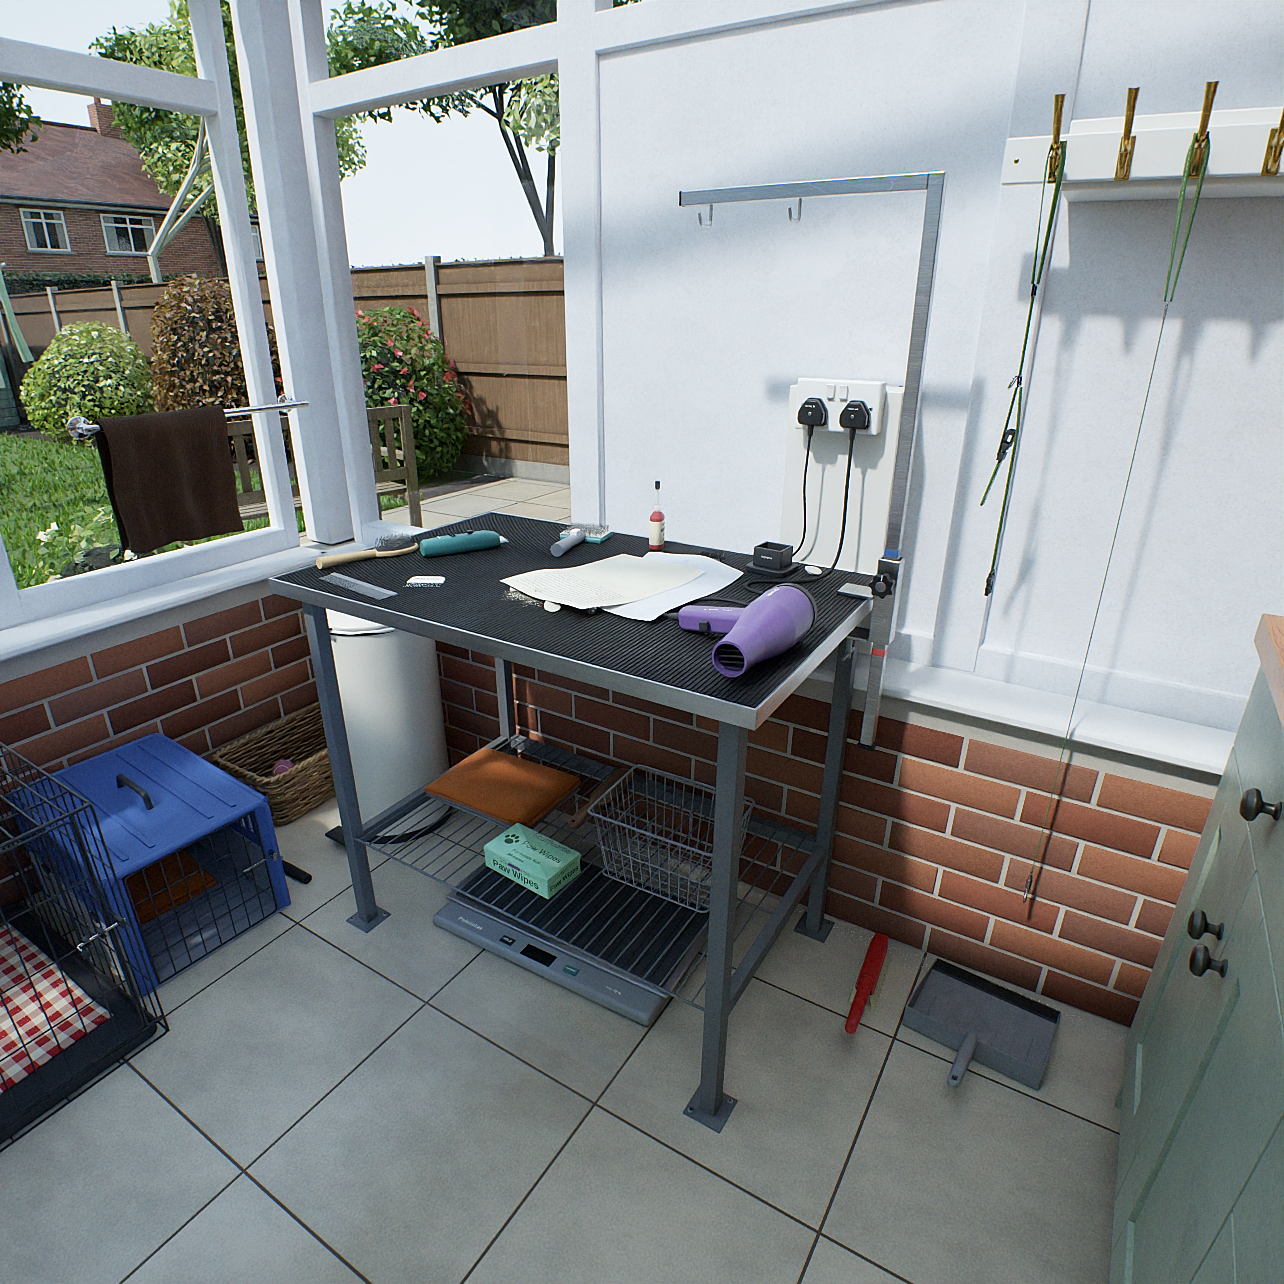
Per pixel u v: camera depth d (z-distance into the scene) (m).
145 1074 1.332
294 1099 1.297
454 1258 1.071
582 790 2.000
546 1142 1.234
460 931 1.635
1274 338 1.090
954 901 1.538
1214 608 1.243
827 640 1.118
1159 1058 0.971
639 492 1.763
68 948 1.582
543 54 1.522
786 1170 1.191
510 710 1.971
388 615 1.231
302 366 2.180
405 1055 1.382
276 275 2.115
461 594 1.303
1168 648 1.299
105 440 1.657
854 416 1.272
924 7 1.179
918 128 1.241
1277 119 0.922
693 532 1.723
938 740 1.440
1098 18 1.072
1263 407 1.124
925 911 1.576
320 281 2.157
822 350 1.444
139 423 1.667
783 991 1.521
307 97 1.873
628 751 1.869
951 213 1.258
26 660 1.647
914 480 1.434
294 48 1.844
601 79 1.491
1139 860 1.316
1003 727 1.372
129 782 1.615
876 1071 1.352
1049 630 1.394
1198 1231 0.653
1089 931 1.403
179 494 1.756
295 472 3.930
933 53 1.194
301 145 2.019
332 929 1.672
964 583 1.431
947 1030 1.384
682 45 1.390
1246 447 1.151
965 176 1.230
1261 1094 0.602
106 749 1.829
